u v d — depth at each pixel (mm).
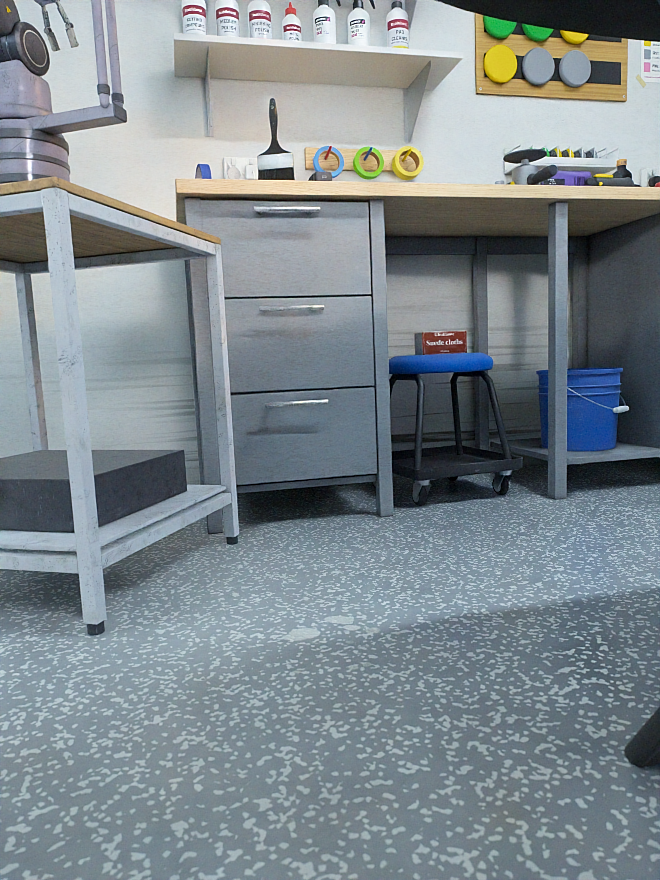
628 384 2281
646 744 667
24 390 2137
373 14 2249
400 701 856
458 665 948
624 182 2002
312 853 599
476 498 2038
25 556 1128
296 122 2233
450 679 908
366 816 644
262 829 632
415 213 1934
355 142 2286
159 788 700
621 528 1629
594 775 691
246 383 1719
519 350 2523
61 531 1215
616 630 1043
